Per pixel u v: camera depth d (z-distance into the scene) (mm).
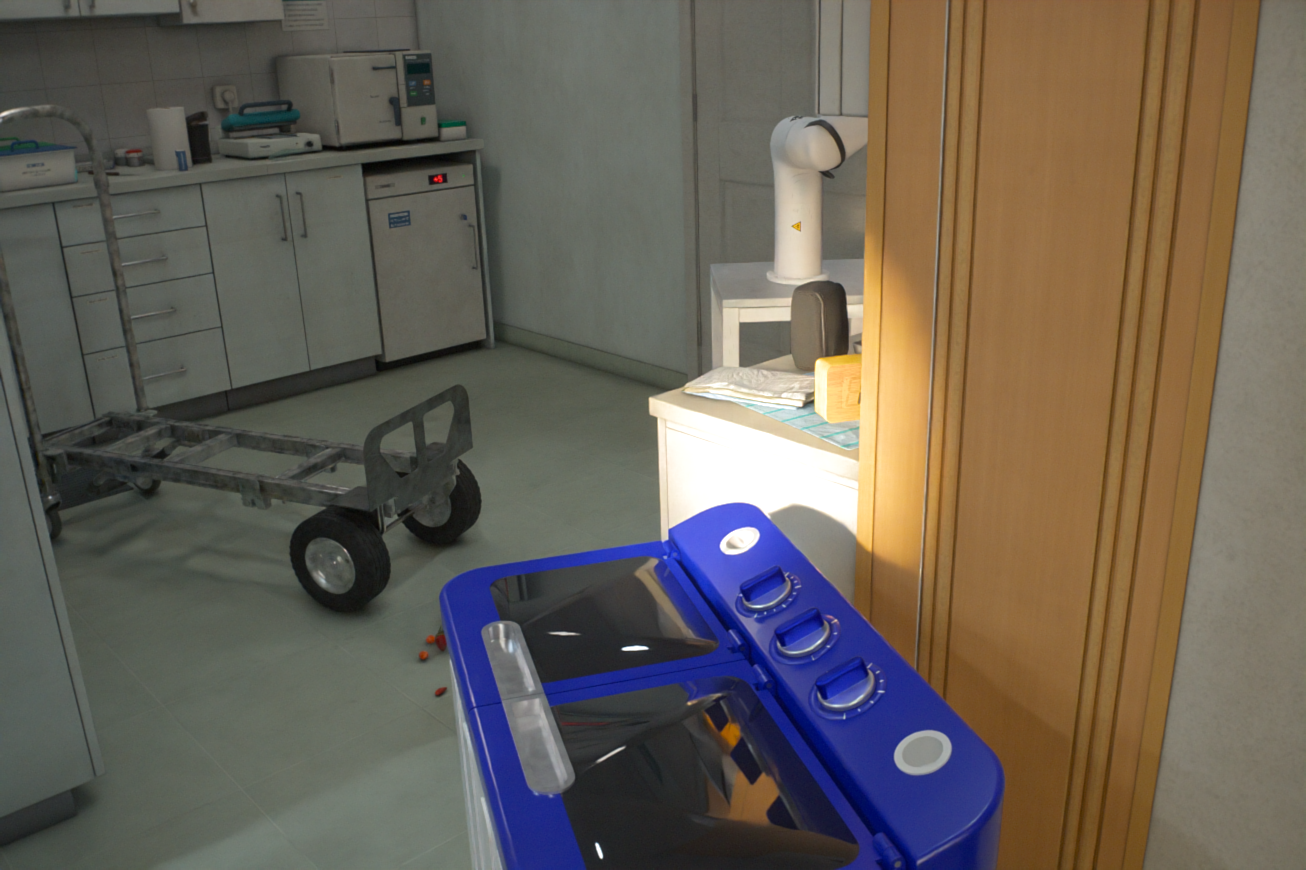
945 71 1203
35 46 4096
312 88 4501
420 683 2508
